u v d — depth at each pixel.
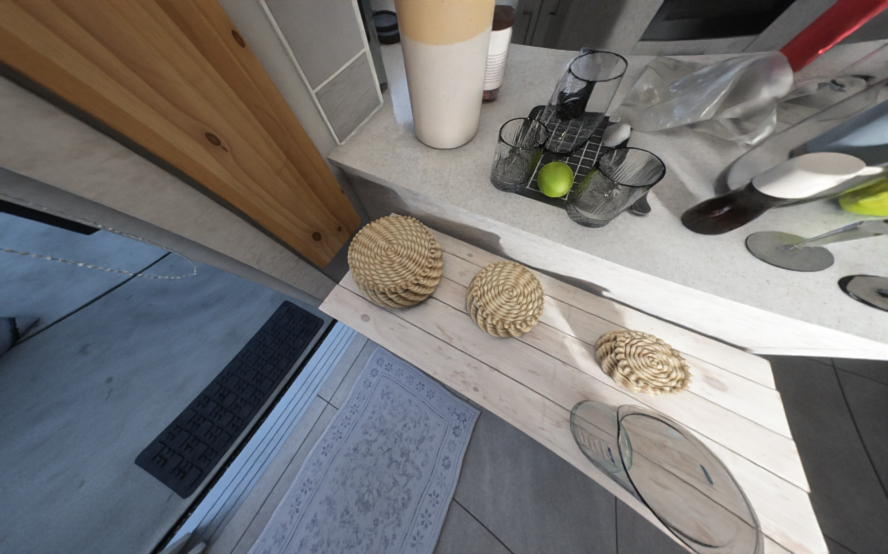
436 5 0.315
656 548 0.855
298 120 0.430
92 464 1.037
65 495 1.009
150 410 1.096
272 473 0.964
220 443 1.013
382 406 1.031
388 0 0.846
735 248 0.365
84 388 1.157
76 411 1.121
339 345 1.165
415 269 0.401
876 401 1.034
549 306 0.468
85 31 0.244
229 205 0.387
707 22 1.676
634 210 0.393
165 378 1.148
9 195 0.307
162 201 0.319
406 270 0.399
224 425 1.039
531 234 0.395
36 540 0.971
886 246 0.358
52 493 1.016
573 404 0.392
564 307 0.466
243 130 0.341
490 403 0.396
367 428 0.999
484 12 0.338
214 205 0.362
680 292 0.354
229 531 0.914
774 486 0.358
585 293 0.478
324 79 0.438
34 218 0.333
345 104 0.494
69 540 0.959
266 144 0.371
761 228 0.378
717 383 0.404
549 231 0.394
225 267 0.489
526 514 0.878
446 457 0.943
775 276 0.344
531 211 0.416
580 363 0.419
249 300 1.302
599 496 0.896
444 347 0.441
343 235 0.617
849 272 0.345
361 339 1.174
